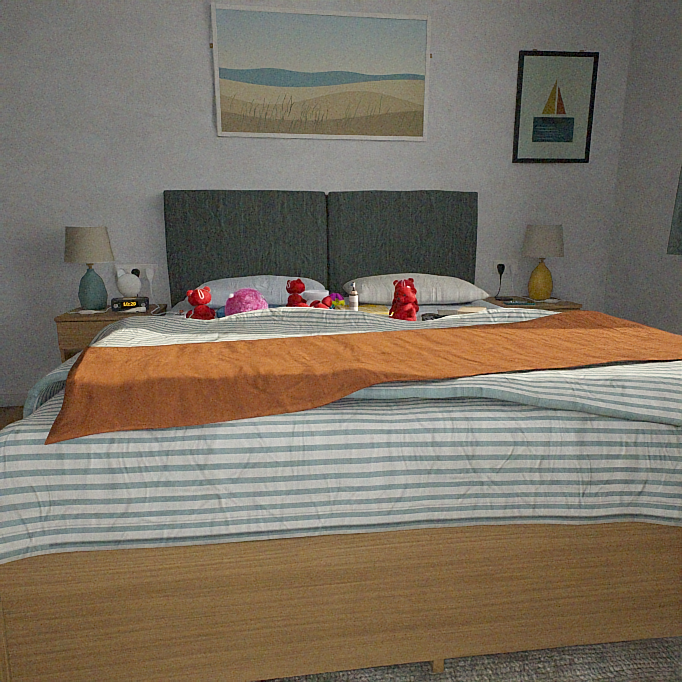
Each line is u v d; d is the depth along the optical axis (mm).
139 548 1007
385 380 1090
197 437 988
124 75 2753
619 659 1246
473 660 1239
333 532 1020
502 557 1118
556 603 1158
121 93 2766
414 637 1127
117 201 2862
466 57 2960
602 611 1178
